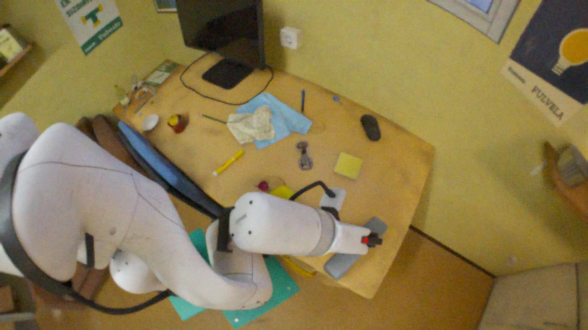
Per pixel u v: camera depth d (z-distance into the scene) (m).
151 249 0.173
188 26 0.778
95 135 1.093
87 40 0.774
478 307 0.921
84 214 0.119
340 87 0.839
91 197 0.124
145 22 1.120
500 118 0.445
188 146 0.764
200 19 0.709
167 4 0.918
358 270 0.554
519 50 0.260
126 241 0.155
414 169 0.699
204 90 0.906
